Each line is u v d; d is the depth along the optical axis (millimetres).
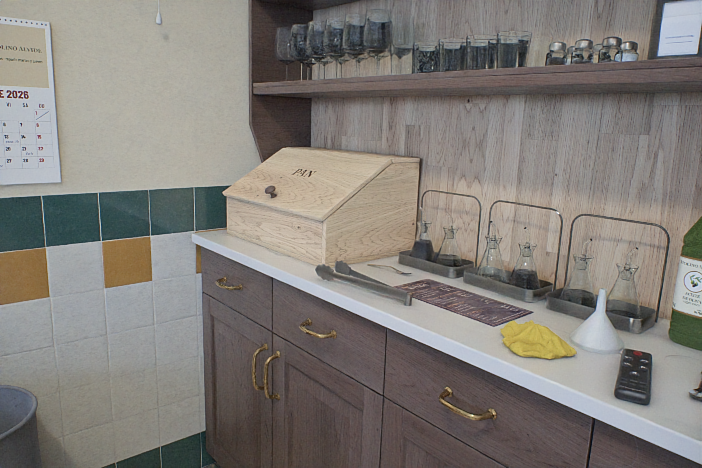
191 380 1919
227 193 1752
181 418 1920
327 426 1353
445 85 1194
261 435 1624
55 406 1634
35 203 1504
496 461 961
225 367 1766
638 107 1121
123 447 1798
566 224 1271
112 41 1560
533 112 1304
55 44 1469
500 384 934
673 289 1107
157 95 1670
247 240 1715
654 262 1129
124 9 1565
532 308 1163
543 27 1261
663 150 1093
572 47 1120
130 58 1600
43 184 1511
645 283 1148
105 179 1615
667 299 1118
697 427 711
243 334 1644
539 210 1320
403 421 1134
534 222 1334
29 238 1509
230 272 1664
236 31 1800
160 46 1650
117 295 1697
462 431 1012
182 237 1803
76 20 1491
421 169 1600
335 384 1306
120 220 1662
